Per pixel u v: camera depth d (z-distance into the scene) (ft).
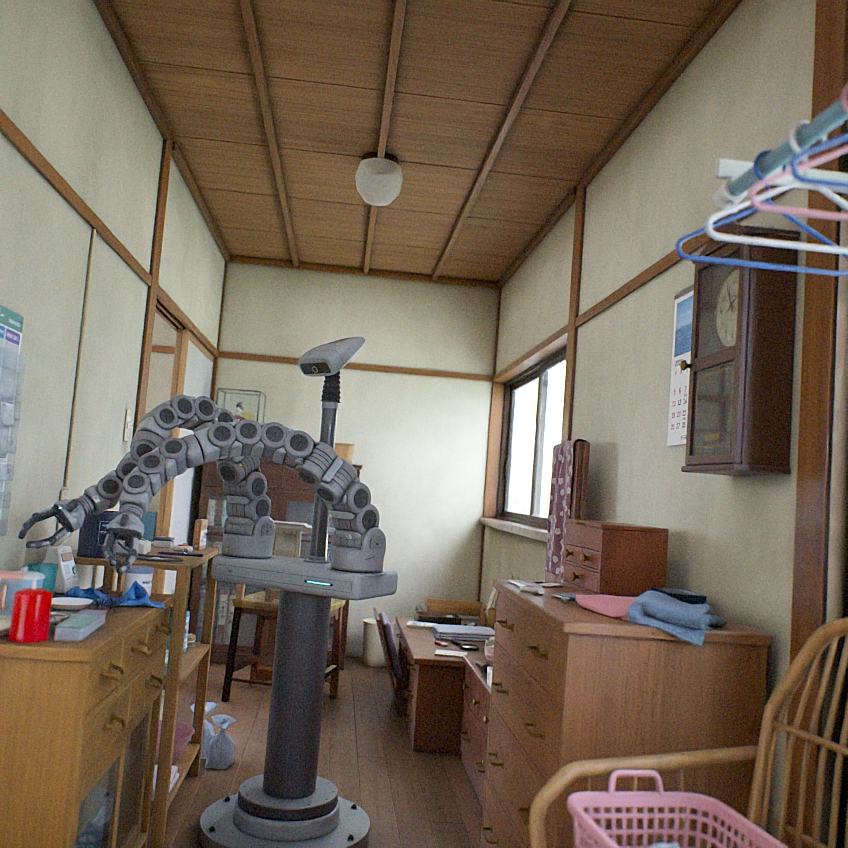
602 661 5.908
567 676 5.875
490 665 10.622
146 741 7.828
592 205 11.960
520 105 10.011
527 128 10.855
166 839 8.331
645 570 7.565
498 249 16.293
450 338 18.647
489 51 9.045
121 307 10.368
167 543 10.038
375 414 18.355
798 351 6.152
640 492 9.119
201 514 16.452
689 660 5.973
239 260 18.196
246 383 18.117
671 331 8.620
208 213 15.233
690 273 8.256
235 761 10.764
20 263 7.138
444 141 11.470
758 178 4.835
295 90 10.290
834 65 5.895
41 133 7.359
